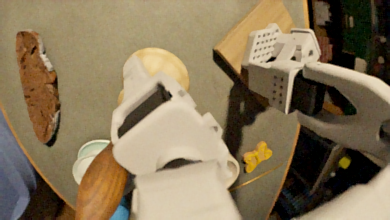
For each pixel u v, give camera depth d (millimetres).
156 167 70
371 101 63
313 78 108
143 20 175
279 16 208
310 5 1235
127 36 177
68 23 141
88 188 58
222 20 204
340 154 1025
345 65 1887
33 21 115
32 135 171
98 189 59
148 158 70
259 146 323
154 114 63
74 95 180
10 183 246
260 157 339
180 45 202
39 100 150
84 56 167
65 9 131
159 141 67
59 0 122
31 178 333
